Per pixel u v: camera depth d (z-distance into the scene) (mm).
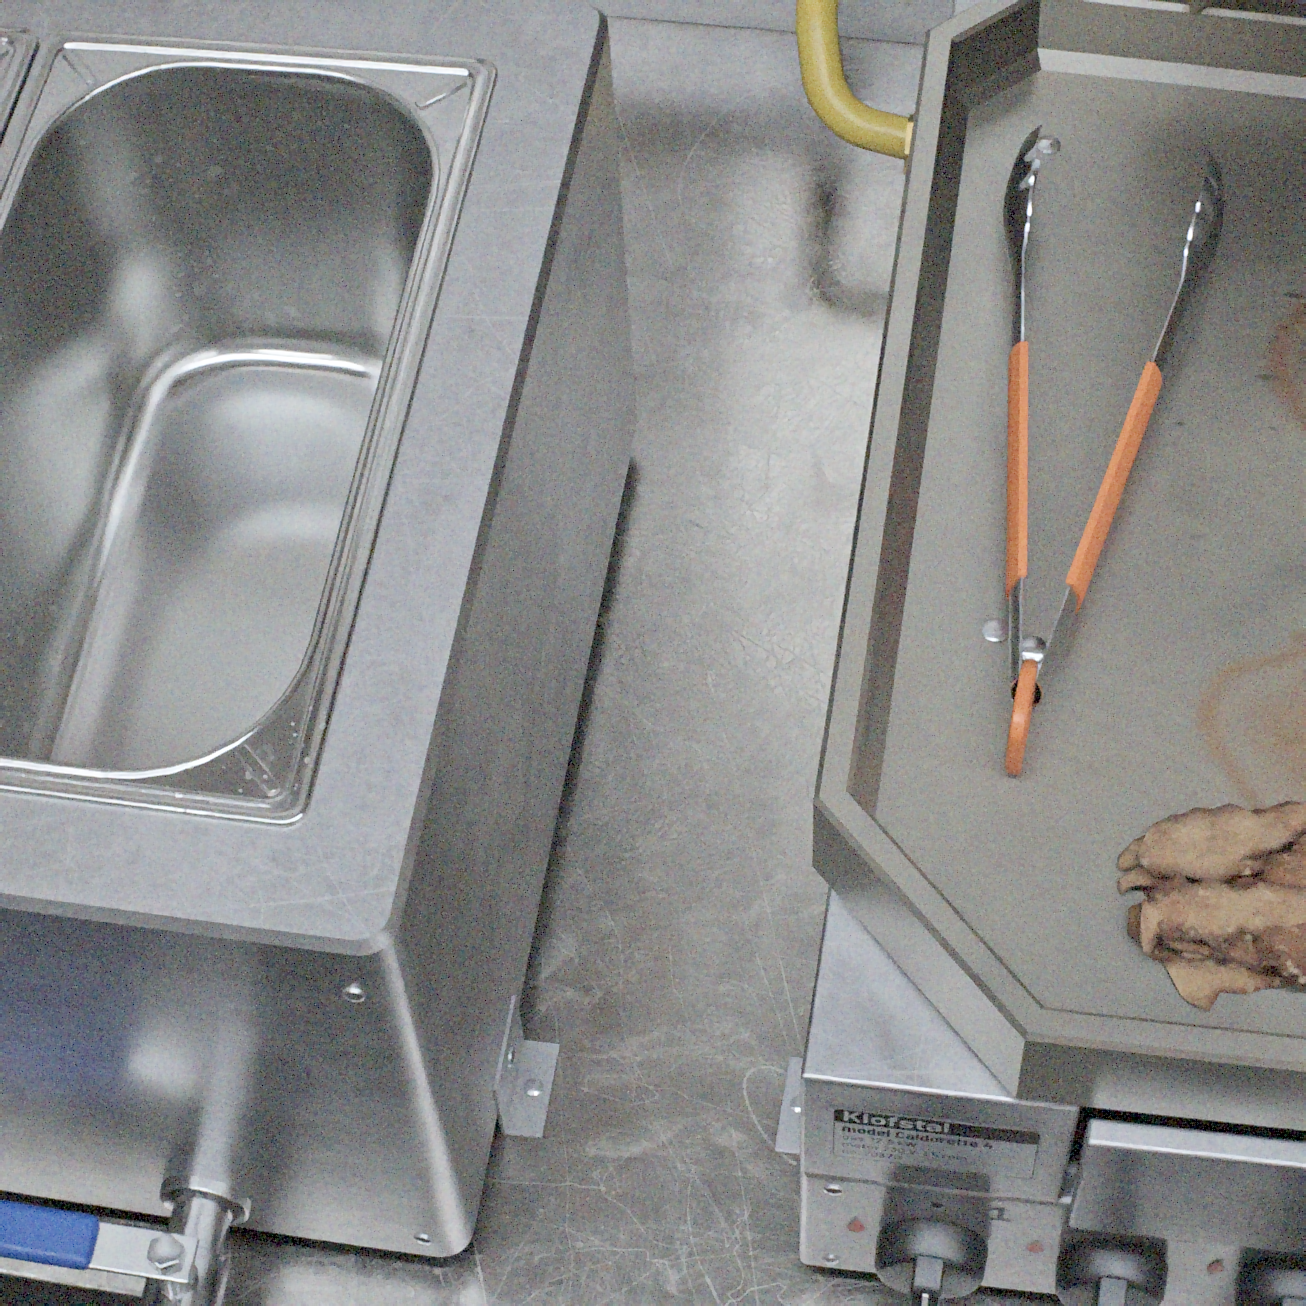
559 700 1173
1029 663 995
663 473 1313
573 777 1231
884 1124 981
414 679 947
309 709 940
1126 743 1010
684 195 1400
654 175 1407
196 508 1169
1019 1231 1040
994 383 1095
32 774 931
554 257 1045
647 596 1278
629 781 1229
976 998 932
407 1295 1112
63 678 1124
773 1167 1134
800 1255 1092
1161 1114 945
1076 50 1176
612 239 1175
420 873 928
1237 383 1091
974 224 1137
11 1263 1123
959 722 1017
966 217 1139
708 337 1353
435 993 975
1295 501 1061
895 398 1048
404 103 1080
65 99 1091
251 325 1201
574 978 1181
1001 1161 992
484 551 977
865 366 1341
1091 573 1025
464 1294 1111
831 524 1294
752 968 1181
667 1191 1131
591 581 1223
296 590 1146
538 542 1081
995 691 1023
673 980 1179
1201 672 1024
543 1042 1165
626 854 1211
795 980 1177
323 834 918
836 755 970
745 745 1236
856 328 1353
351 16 1108
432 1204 1059
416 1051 963
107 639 1137
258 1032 958
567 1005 1175
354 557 971
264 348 1205
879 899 959
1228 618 1036
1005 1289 1104
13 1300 1143
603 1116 1149
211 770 931
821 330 1353
